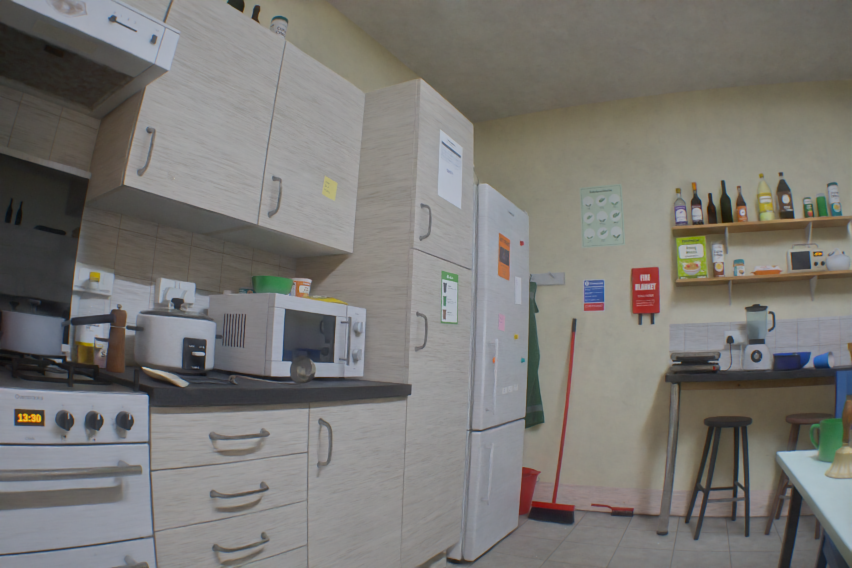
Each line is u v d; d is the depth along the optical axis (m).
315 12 2.303
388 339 1.846
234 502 1.086
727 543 1.993
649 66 2.754
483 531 2.142
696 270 2.692
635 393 2.895
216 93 1.429
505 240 2.472
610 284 3.098
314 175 1.819
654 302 2.889
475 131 3.810
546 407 3.188
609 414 2.959
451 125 2.176
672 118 3.004
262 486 1.157
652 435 2.786
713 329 2.688
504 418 2.376
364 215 1.998
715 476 2.515
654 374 2.851
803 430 2.265
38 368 0.911
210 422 1.059
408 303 1.827
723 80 2.735
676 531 2.305
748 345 2.382
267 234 1.709
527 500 2.880
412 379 1.801
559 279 3.269
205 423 1.047
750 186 2.670
